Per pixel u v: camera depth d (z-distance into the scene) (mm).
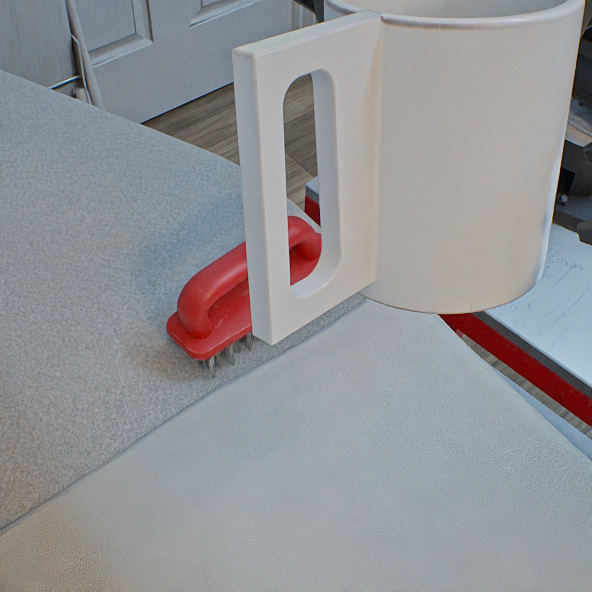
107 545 537
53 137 797
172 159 782
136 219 730
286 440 592
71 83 1276
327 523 553
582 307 702
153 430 593
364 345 649
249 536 545
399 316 666
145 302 670
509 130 239
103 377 622
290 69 208
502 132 239
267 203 221
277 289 238
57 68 1235
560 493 572
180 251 707
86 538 539
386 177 253
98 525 546
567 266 732
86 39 1866
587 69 676
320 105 230
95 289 677
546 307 700
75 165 772
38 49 1186
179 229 724
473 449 593
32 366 626
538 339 678
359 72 229
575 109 738
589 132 720
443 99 232
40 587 516
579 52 659
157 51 2026
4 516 547
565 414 1633
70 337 644
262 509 558
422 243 260
